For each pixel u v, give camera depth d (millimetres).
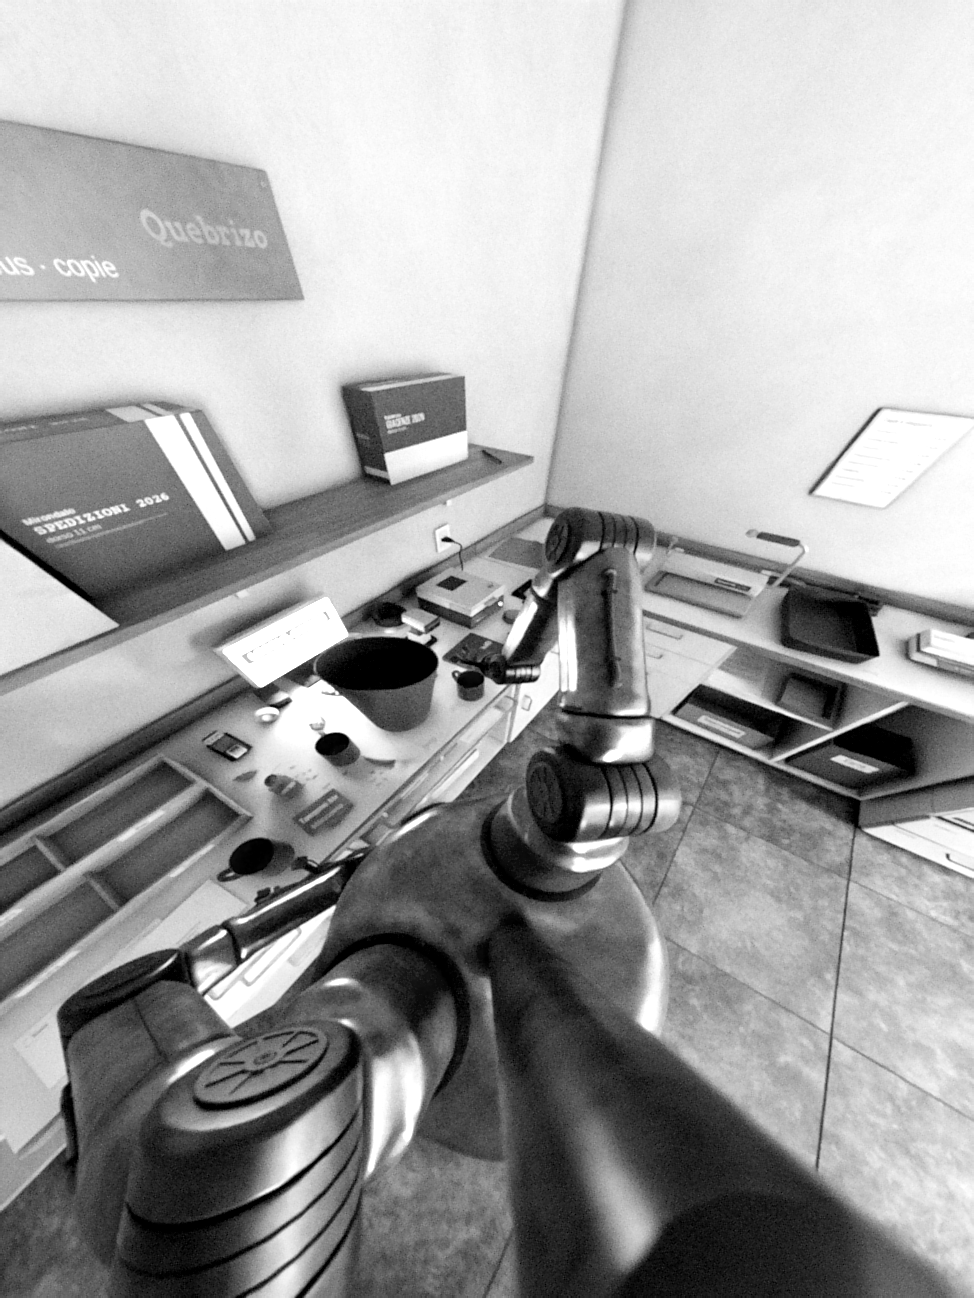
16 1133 542
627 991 363
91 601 622
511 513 1777
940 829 1409
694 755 1939
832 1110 1110
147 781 870
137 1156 186
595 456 1667
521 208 949
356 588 1260
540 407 1482
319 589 1140
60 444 501
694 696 2079
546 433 1621
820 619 1441
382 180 703
